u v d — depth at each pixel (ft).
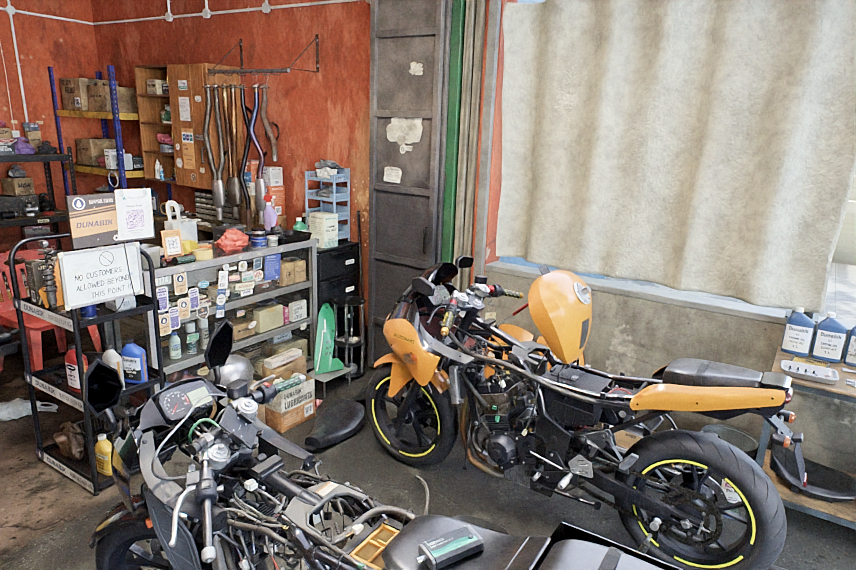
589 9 10.635
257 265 11.734
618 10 10.183
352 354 14.224
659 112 10.259
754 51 9.334
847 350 9.034
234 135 14.376
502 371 8.507
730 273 10.057
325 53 13.922
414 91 12.182
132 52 17.978
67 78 17.729
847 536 9.074
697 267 10.404
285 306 14.247
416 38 11.905
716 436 8.137
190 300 10.591
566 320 7.744
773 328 9.895
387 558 4.474
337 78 13.877
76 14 18.322
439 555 4.340
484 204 12.240
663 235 10.774
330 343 13.212
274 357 12.245
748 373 7.047
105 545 6.270
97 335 13.786
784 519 7.106
